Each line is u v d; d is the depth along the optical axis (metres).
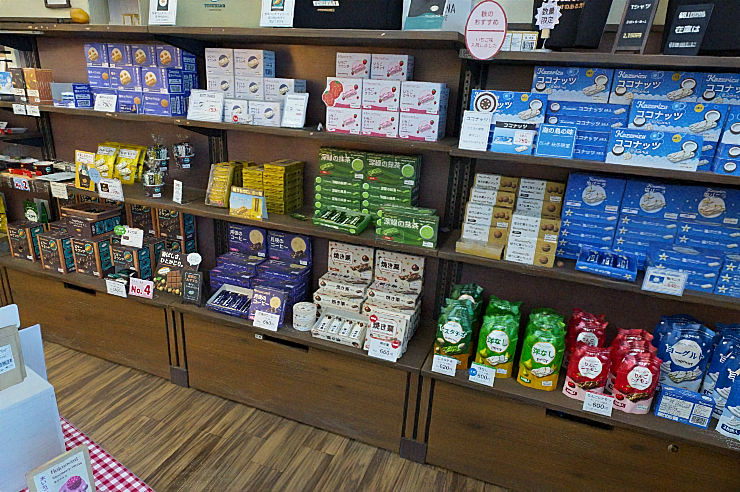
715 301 1.422
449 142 1.678
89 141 2.594
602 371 1.595
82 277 2.380
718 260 1.428
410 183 1.883
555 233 1.583
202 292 2.198
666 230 1.560
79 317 2.457
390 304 2.008
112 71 2.230
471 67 1.579
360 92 1.725
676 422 1.558
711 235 1.517
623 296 1.831
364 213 1.872
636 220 1.583
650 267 1.450
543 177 1.806
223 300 2.140
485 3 1.372
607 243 1.638
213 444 1.972
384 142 1.688
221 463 1.878
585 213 1.634
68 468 0.837
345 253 2.151
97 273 2.381
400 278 2.088
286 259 2.280
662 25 1.521
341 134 1.740
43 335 2.620
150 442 1.964
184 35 1.829
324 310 2.020
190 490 1.749
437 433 1.861
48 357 2.495
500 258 1.651
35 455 0.903
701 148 1.315
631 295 1.820
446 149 1.616
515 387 1.694
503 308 1.858
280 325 1.999
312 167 2.149
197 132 2.171
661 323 1.750
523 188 1.783
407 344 1.934
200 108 1.965
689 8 1.282
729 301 1.410
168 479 1.791
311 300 2.271
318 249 2.269
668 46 1.318
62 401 2.174
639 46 1.323
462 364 1.775
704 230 1.519
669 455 1.553
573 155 1.478
